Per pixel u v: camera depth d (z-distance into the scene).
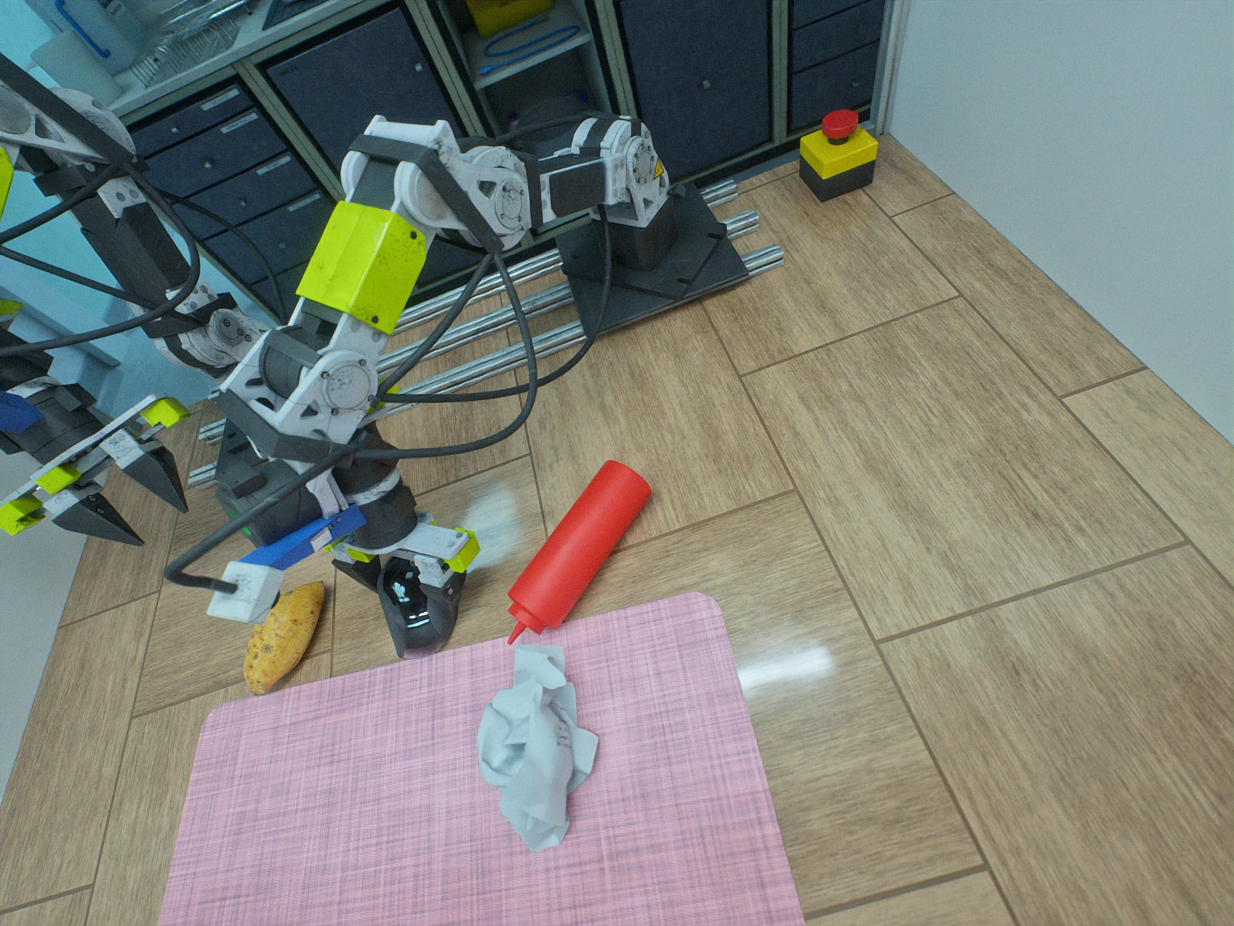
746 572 0.479
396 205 0.367
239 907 0.448
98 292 2.556
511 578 0.537
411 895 0.420
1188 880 0.318
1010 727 0.377
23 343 0.442
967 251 0.590
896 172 0.680
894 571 0.448
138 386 2.347
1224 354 0.410
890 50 0.634
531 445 0.614
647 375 0.621
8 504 0.448
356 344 0.378
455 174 0.384
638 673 0.459
